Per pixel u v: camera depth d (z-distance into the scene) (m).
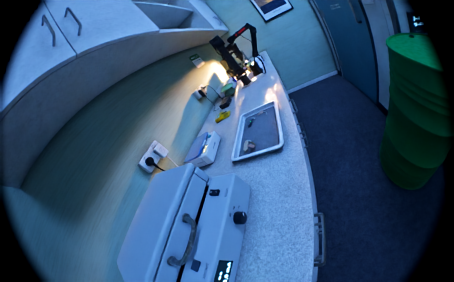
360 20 0.414
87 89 0.294
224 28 1.369
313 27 1.204
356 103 1.043
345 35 0.772
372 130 0.762
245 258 0.206
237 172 0.406
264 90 0.688
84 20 0.135
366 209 0.507
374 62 0.562
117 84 0.493
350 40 0.743
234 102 0.848
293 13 1.156
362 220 0.486
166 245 0.183
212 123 0.836
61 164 0.230
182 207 0.240
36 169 0.132
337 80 1.474
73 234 0.182
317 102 1.524
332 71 1.571
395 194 0.367
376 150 0.656
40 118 0.119
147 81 0.652
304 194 0.230
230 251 0.197
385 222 0.336
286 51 1.622
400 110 0.268
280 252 0.178
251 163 0.394
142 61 0.559
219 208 0.243
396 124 0.332
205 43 1.420
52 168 0.194
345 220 0.584
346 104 1.150
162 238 0.182
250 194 0.320
